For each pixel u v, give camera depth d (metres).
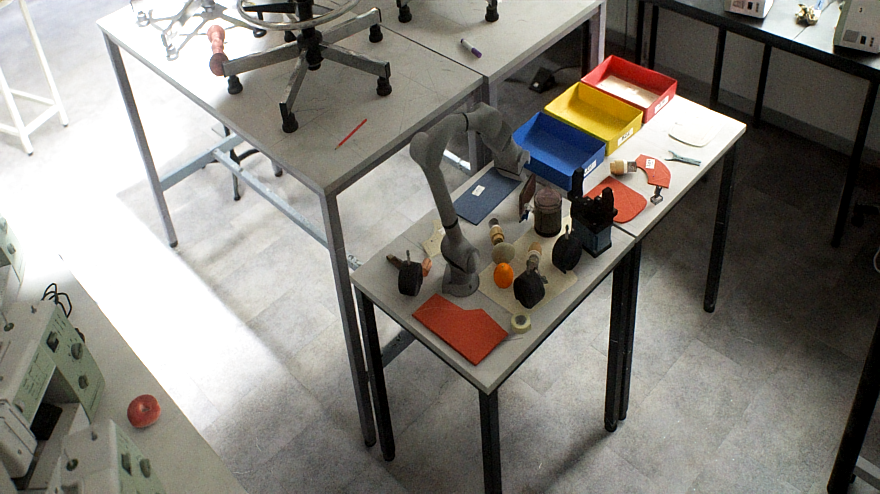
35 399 1.891
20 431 1.817
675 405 2.926
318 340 3.331
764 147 3.965
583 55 4.052
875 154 3.751
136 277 3.727
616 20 4.614
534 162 2.676
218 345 3.365
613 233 2.455
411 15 2.987
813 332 3.104
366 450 2.918
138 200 4.161
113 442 1.695
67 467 1.650
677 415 2.894
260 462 2.924
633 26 4.544
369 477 2.835
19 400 1.836
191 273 3.710
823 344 3.058
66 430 1.992
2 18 5.987
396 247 2.506
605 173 2.670
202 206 4.070
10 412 1.802
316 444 2.958
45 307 2.011
